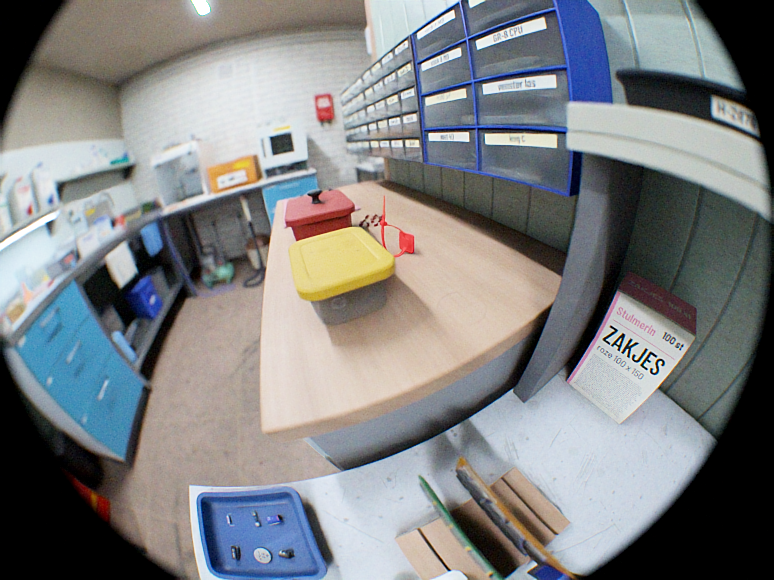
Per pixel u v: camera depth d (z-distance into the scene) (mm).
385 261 245
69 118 540
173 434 619
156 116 1533
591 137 100
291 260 268
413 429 223
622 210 142
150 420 634
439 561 63
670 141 50
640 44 94
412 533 97
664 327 102
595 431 142
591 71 140
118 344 716
